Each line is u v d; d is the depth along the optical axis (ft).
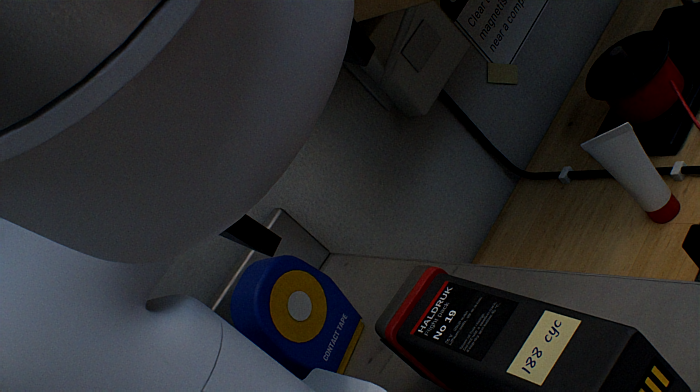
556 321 1.416
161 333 1.196
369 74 2.566
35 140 0.320
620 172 2.276
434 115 2.734
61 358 1.105
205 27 0.379
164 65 0.370
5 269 1.085
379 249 2.612
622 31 3.075
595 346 1.332
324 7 0.450
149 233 0.440
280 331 1.930
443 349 1.553
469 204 2.815
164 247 0.459
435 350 1.568
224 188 0.442
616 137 2.227
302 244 2.389
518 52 2.934
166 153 0.401
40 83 0.298
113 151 0.382
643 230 2.384
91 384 1.128
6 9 0.270
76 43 0.293
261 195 0.474
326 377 1.625
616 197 2.541
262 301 1.914
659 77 2.496
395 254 2.646
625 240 2.405
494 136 2.877
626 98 2.527
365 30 2.530
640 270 2.298
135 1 0.296
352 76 2.560
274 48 0.420
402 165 2.662
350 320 2.071
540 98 2.999
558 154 2.860
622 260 2.364
